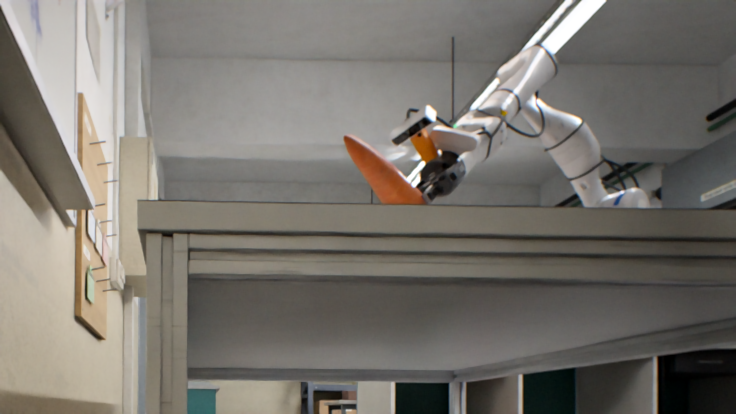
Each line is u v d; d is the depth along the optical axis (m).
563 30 2.934
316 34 4.219
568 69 4.529
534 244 0.731
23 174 1.126
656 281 0.738
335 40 4.284
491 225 0.720
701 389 3.442
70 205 1.337
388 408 2.954
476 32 4.186
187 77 4.492
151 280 0.719
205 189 6.814
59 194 1.272
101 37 2.068
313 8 3.954
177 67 4.492
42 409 1.282
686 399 3.534
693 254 0.736
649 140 4.531
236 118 4.493
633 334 1.514
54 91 1.300
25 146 1.050
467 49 4.378
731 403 3.250
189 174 6.628
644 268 0.735
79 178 1.188
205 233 0.722
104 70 2.143
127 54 2.769
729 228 0.728
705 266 0.738
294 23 4.104
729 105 4.340
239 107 4.494
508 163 6.294
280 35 4.233
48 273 1.327
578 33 4.190
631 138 4.530
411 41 4.290
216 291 1.045
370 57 4.481
